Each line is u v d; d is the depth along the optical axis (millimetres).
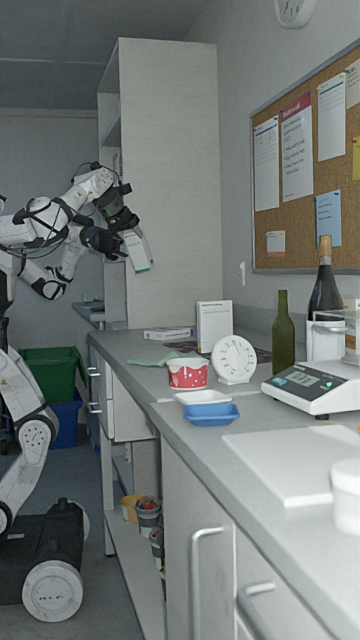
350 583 448
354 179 1499
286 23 1752
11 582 1982
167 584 1098
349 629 407
